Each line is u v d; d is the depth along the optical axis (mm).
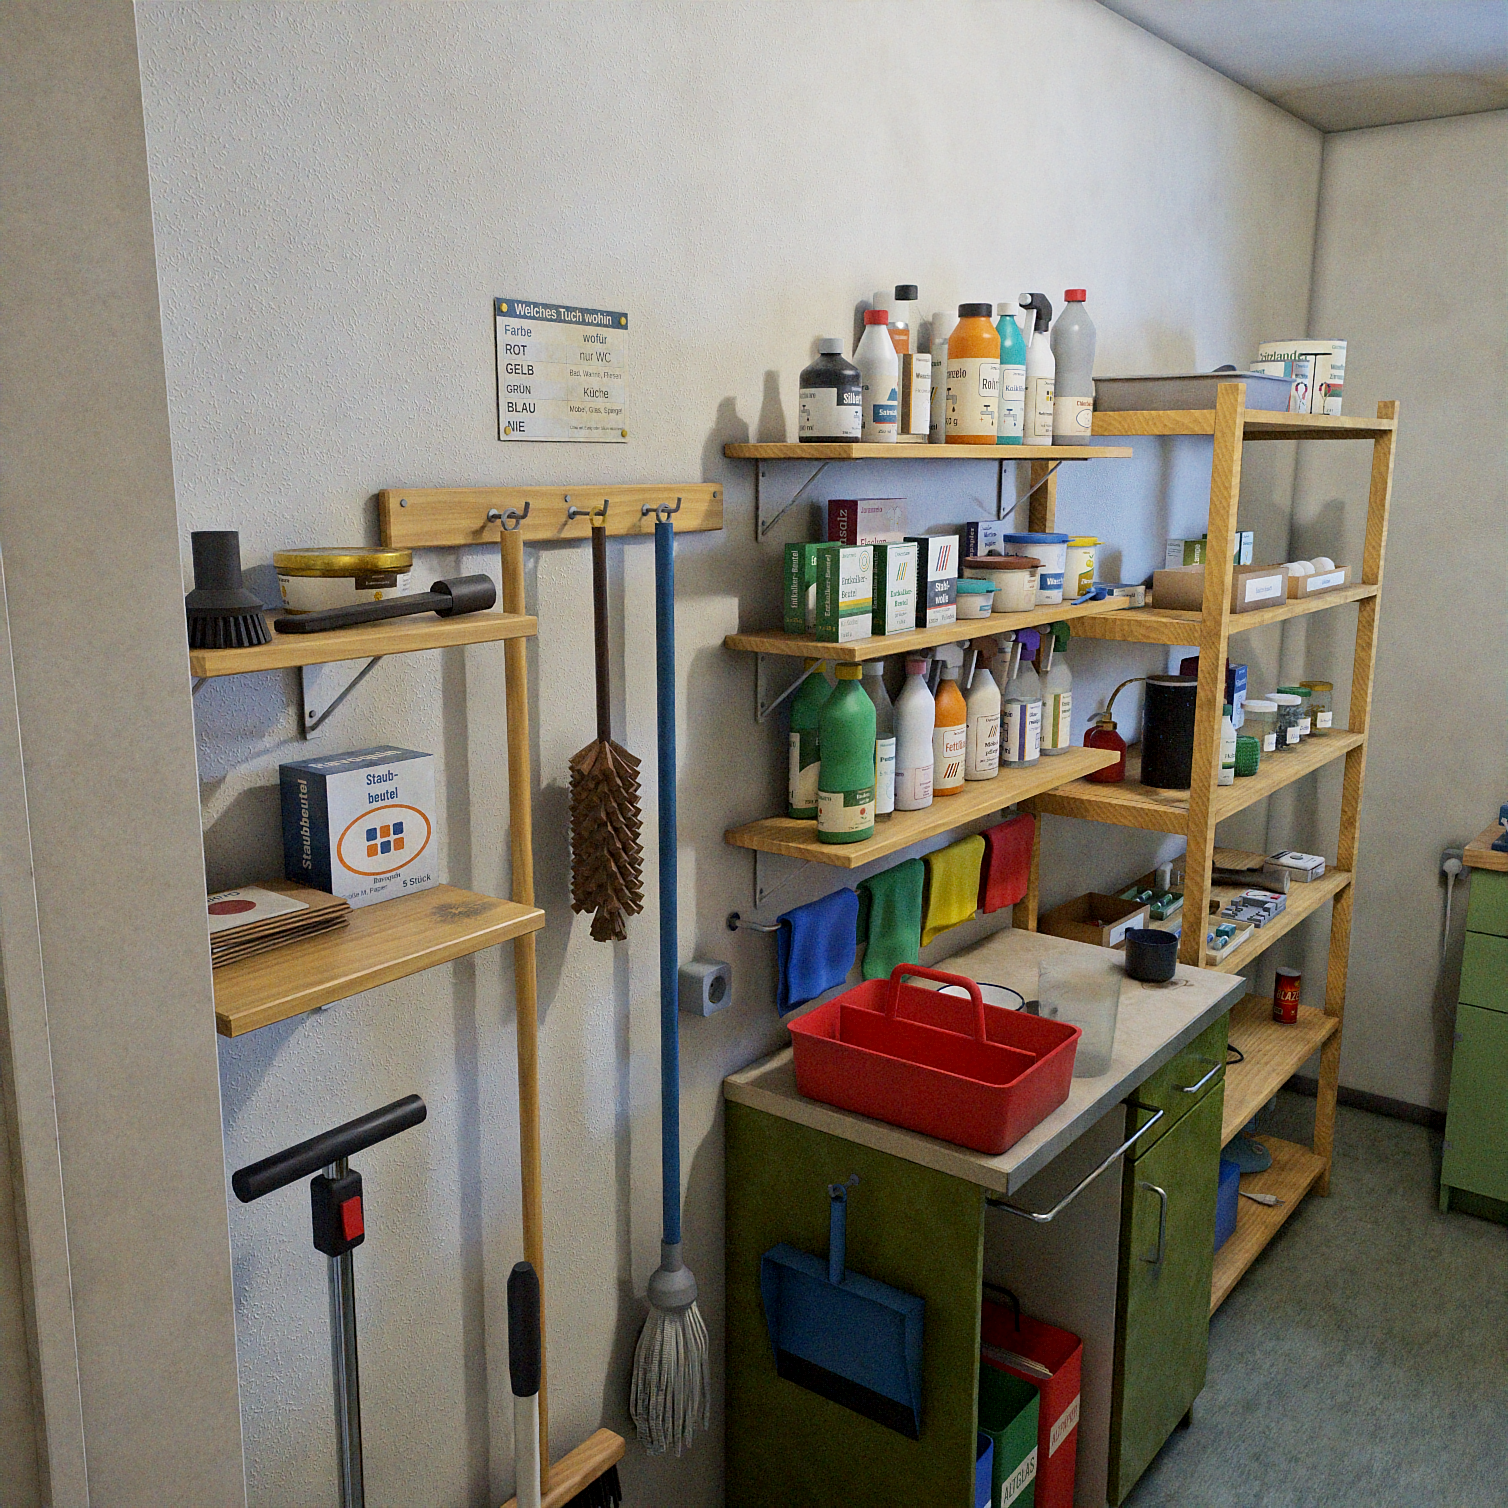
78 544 588
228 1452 702
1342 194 3619
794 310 1978
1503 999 3235
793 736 2036
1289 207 3486
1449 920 3731
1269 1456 2581
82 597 591
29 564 573
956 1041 1962
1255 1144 3416
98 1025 620
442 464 1523
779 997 2049
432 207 1474
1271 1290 3087
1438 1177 3576
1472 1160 3329
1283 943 3998
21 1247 602
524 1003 1642
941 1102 1856
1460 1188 3355
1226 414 2372
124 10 578
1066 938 2775
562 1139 1806
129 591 607
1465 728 3637
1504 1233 3324
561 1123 1801
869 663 2009
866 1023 2045
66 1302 612
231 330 1313
